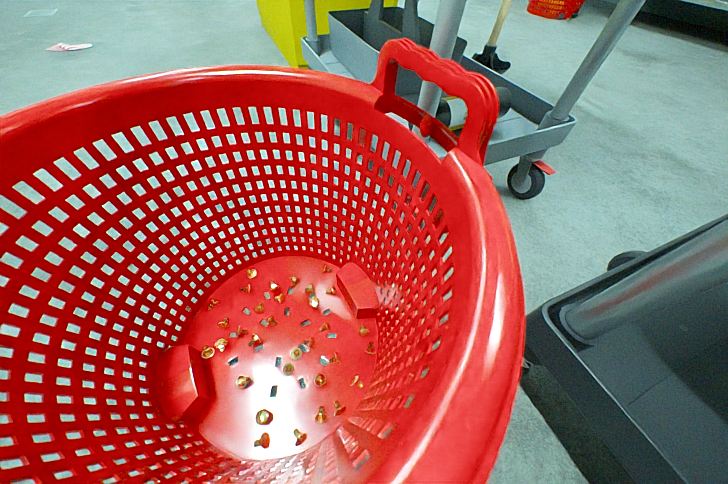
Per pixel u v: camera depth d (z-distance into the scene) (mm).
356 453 173
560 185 763
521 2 2206
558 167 816
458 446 104
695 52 1531
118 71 1157
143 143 833
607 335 326
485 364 123
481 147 224
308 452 338
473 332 135
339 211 448
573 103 539
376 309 466
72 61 1209
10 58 1211
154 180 729
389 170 324
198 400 377
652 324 337
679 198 742
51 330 265
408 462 102
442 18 324
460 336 139
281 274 548
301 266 561
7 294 238
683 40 1670
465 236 194
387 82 285
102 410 275
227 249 499
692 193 757
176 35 1466
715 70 1362
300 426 392
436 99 398
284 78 326
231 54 1315
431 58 227
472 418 110
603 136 935
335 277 547
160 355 402
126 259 355
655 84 1230
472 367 123
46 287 270
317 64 762
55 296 277
